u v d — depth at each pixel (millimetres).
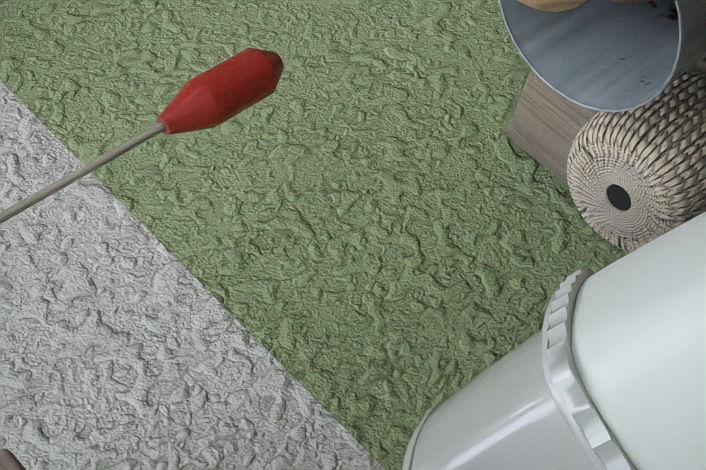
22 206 537
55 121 669
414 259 650
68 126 668
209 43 725
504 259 660
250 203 656
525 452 454
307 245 644
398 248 653
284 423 578
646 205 537
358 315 622
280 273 631
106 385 575
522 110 674
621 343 430
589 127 550
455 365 613
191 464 558
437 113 719
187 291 615
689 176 526
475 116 722
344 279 635
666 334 421
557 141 666
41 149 656
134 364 585
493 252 661
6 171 643
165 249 628
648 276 453
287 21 747
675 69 438
